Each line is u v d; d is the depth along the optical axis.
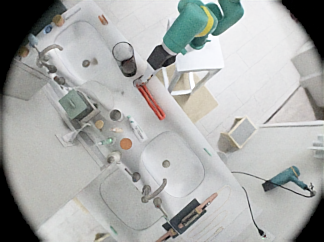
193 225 0.904
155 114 0.890
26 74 0.428
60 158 0.511
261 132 1.691
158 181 0.983
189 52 0.969
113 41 0.869
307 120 2.031
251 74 1.926
